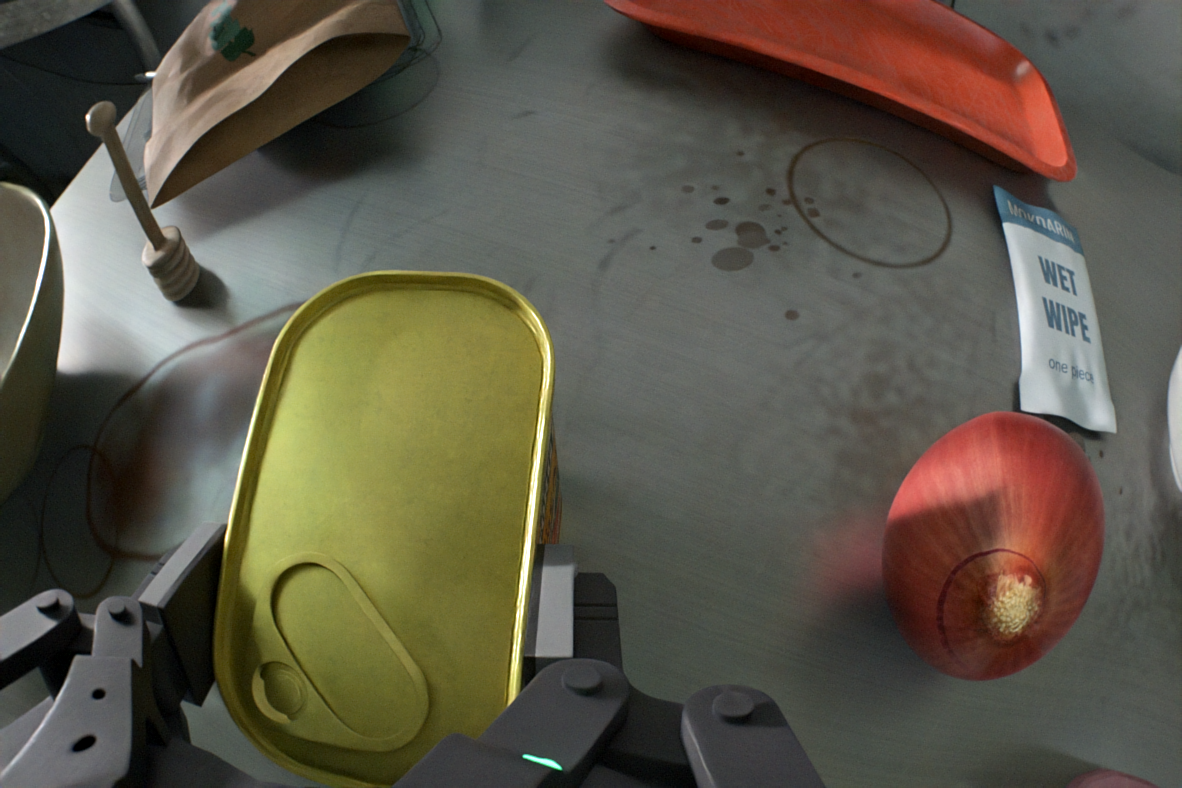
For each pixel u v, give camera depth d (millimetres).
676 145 279
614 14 324
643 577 204
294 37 264
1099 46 306
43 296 171
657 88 296
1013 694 183
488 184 268
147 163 249
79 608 185
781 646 195
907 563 158
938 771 174
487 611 120
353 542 125
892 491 216
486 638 118
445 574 123
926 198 273
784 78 304
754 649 194
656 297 246
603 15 324
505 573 123
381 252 253
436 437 134
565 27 318
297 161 277
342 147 279
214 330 238
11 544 192
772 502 214
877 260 256
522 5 329
